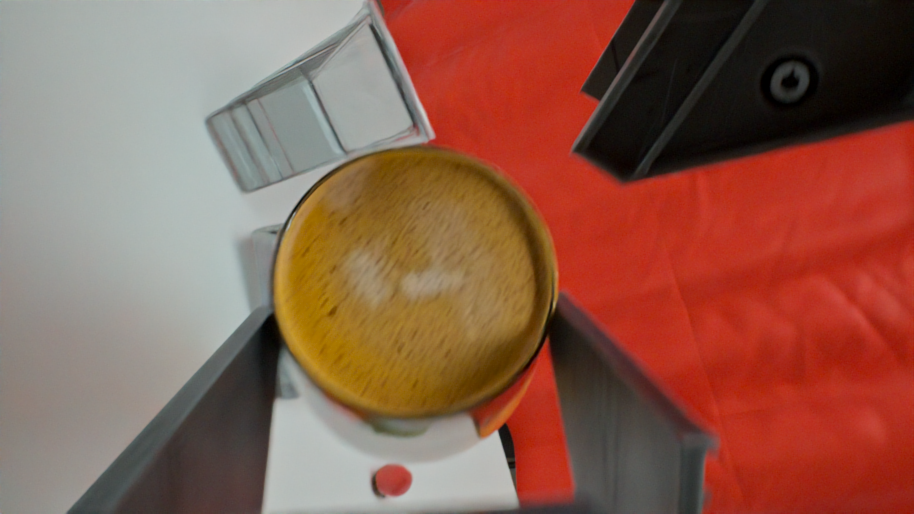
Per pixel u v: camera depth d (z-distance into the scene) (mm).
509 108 592
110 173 291
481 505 67
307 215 126
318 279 122
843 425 486
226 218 352
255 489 110
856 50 86
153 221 306
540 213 567
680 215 532
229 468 96
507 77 572
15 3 270
